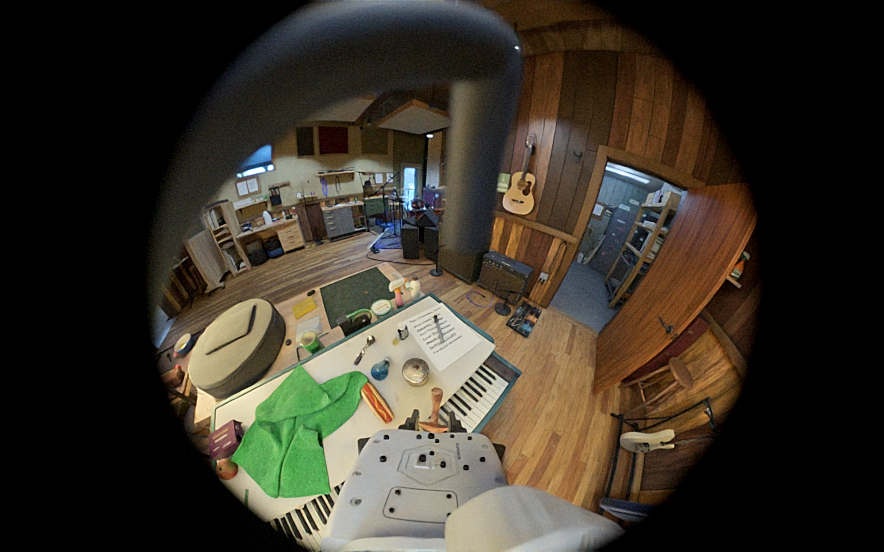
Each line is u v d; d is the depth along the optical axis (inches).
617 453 17.36
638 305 38.24
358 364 17.95
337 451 8.57
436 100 86.11
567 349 57.49
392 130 137.16
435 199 202.67
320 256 106.83
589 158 40.82
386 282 39.26
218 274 52.70
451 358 20.84
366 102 57.49
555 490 16.13
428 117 83.95
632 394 34.05
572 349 57.32
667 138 16.30
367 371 17.42
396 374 17.87
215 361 7.82
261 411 7.79
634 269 64.92
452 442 3.30
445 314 27.95
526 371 49.88
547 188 58.36
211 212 38.35
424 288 86.91
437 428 5.07
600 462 18.74
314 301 30.00
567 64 24.24
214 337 9.77
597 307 83.20
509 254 85.68
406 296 35.88
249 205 71.00
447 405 18.24
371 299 33.39
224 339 10.75
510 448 28.37
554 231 62.36
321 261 100.52
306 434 8.12
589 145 38.38
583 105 31.34
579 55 18.90
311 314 26.77
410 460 2.40
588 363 50.44
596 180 42.38
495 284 78.66
